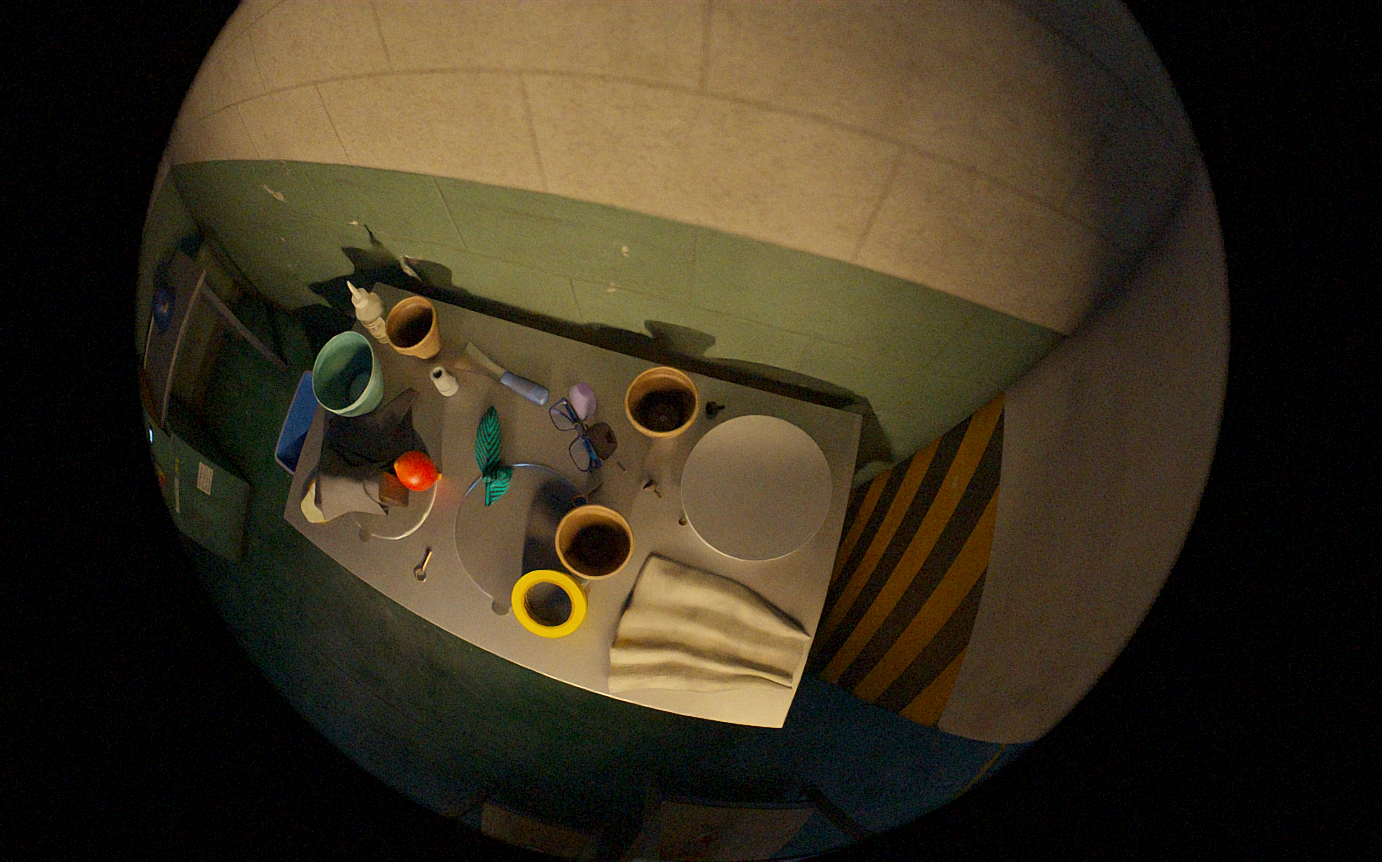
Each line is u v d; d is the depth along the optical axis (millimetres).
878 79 380
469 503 781
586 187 621
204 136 673
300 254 1131
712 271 707
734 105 457
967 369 728
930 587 762
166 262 1128
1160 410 306
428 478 748
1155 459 291
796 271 654
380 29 428
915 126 408
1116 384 419
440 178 675
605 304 874
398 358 906
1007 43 288
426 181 690
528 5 394
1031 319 573
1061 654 299
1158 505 251
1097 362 477
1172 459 252
